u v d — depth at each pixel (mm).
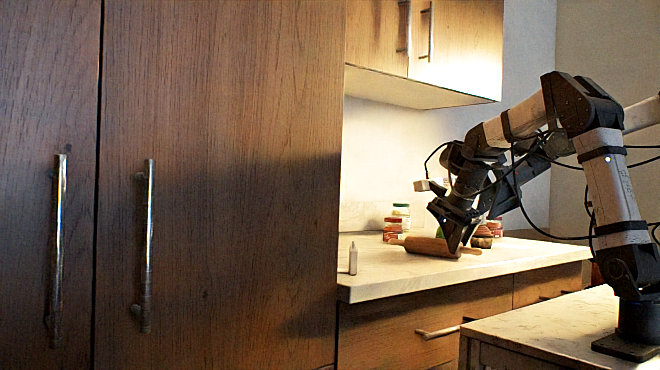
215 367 667
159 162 607
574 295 1089
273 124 716
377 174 1751
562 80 842
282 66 723
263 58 701
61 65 532
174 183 621
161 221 611
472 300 1070
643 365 662
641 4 2304
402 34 1321
